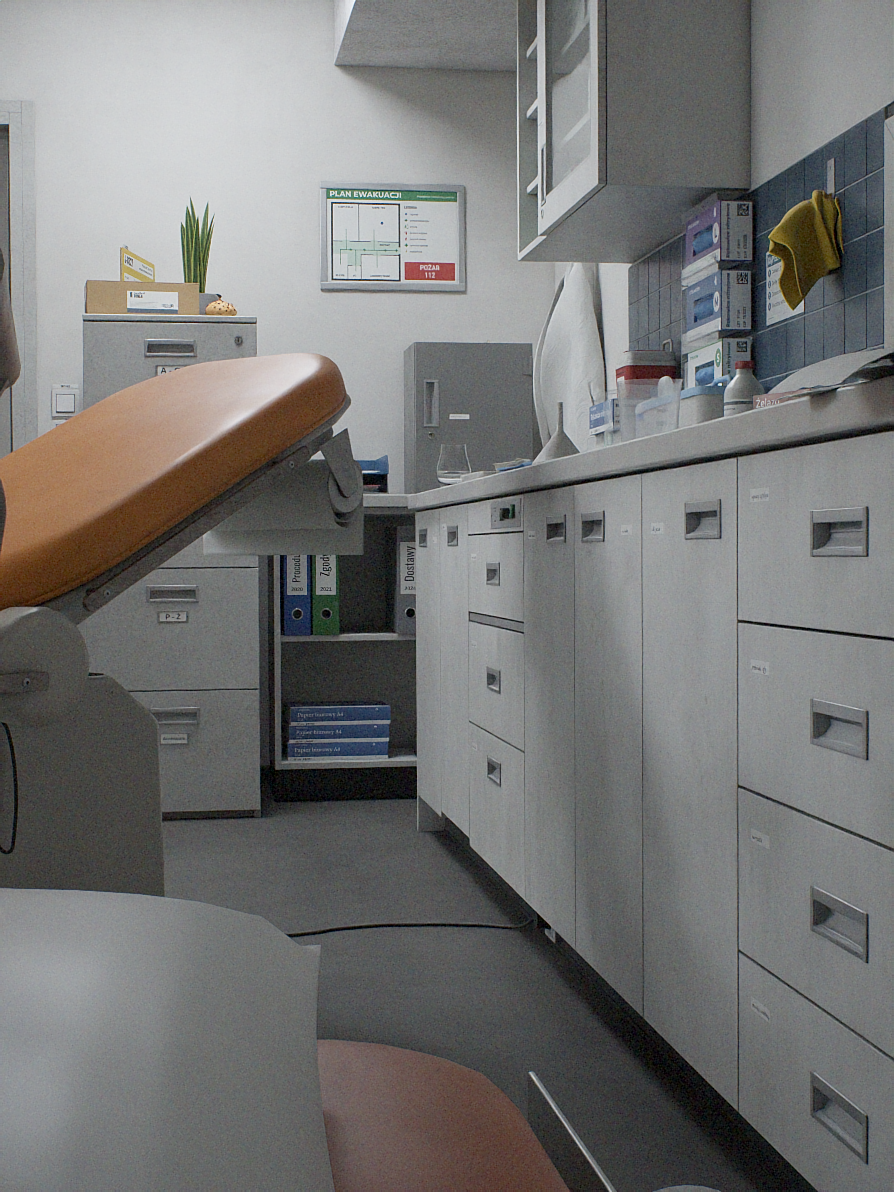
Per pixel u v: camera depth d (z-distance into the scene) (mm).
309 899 3640
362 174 5398
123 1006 419
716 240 3578
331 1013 2739
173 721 4721
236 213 5342
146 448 2704
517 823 3196
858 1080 1600
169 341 4691
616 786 2472
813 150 3246
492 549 3423
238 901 3624
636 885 2369
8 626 2303
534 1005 2780
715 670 2013
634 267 4515
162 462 2616
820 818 1711
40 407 5266
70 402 5271
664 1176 2017
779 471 1794
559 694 2835
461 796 3824
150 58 5292
